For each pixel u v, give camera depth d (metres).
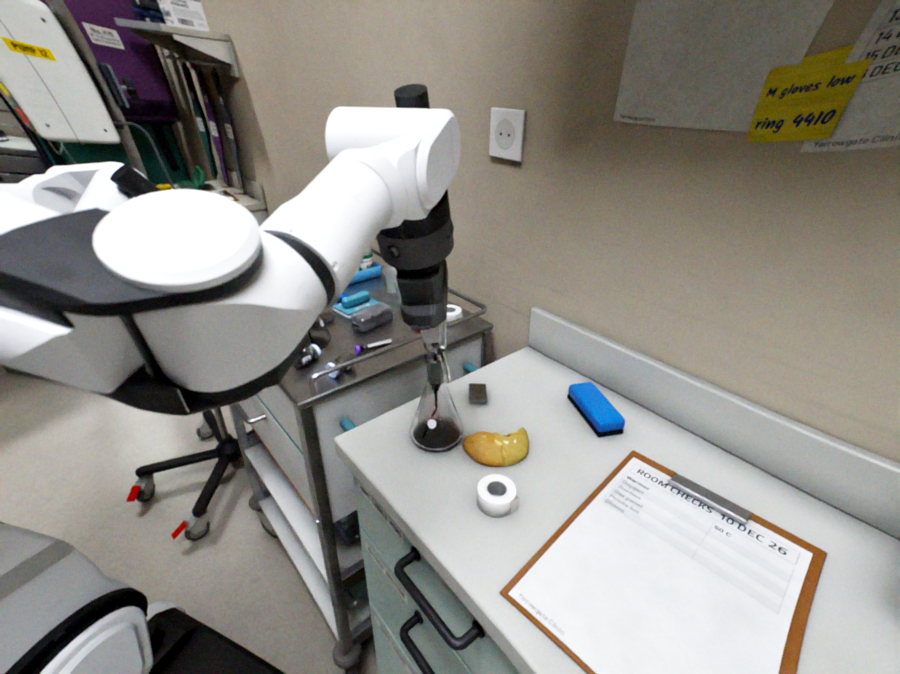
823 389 0.632
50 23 1.119
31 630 0.728
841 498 0.645
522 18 0.797
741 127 0.607
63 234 0.260
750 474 0.699
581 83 0.751
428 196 0.420
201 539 1.645
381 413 0.948
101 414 2.222
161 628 1.201
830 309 0.599
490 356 1.091
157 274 0.243
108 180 0.746
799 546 0.600
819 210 0.578
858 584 0.574
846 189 0.558
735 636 0.506
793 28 0.558
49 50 1.126
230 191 2.178
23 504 1.817
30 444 2.073
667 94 0.659
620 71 0.699
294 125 1.582
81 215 0.271
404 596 0.761
